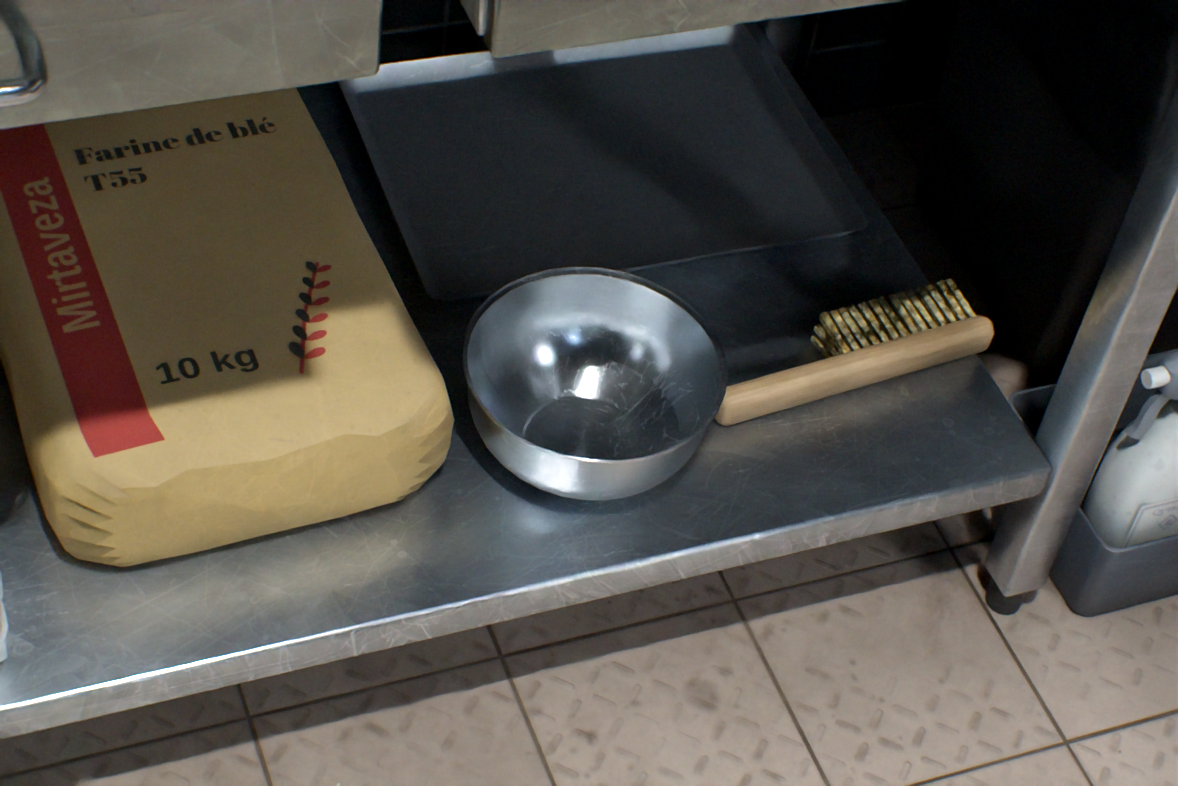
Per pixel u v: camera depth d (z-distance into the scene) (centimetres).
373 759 163.6
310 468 146.1
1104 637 180.6
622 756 166.5
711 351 158.6
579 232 177.8
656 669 172.7
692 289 174.9
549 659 172.1
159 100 102.7
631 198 181.6
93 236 154.1
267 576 149.5
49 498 143.2
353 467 147.7
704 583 179.4
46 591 146.4
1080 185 185.3
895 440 165.9
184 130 163.3
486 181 180.9
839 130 223.5
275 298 152.0
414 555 152.4
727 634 176.0
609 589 155.3
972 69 198.9
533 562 153.2
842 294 176.7
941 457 165.2
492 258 174.4
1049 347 197.2
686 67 195.0
